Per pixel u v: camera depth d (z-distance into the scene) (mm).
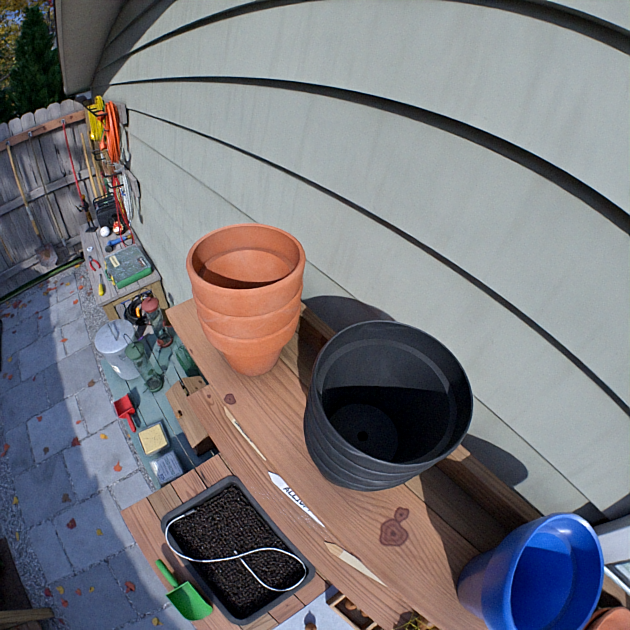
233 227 306
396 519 261
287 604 591
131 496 1396
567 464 207
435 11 141
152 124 719
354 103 248
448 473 291
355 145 269
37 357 1912
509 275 206
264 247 328
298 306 307
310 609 584
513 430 265
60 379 1832
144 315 1975
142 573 1080
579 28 78
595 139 111
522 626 118
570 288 170
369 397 278
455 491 283
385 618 326
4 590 611
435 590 202
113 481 1431
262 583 647
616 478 162
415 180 239
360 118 251
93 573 981
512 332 230
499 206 193
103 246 1693
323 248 377
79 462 1449
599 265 147
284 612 571
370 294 345
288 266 310
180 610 504
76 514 1207
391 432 265
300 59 252
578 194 143
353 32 197
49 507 1169
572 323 175
